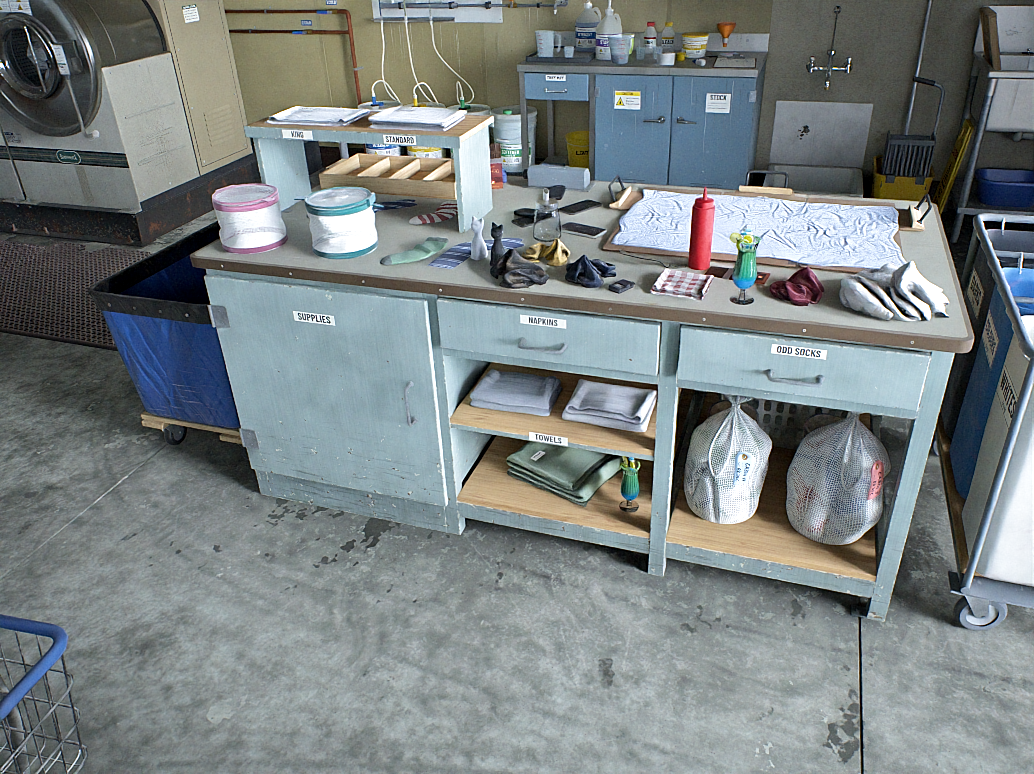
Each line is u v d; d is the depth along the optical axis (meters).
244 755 1.892
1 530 2.627
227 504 2.703
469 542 2.501
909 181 4.462
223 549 2.512
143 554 2.504
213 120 5.286
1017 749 1.838
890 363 1.804
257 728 1.954
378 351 2.252
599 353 2.032
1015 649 2.080
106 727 1.971
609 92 4.667
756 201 2.508
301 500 2.692
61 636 1.312
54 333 3.852
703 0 4.841
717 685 2.016
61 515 2.683
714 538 2.257
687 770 1.822
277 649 2.162
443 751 1.884
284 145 2.577
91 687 2.075
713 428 2.239
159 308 2.551
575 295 1.973
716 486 2.245
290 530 2.578
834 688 1.996
